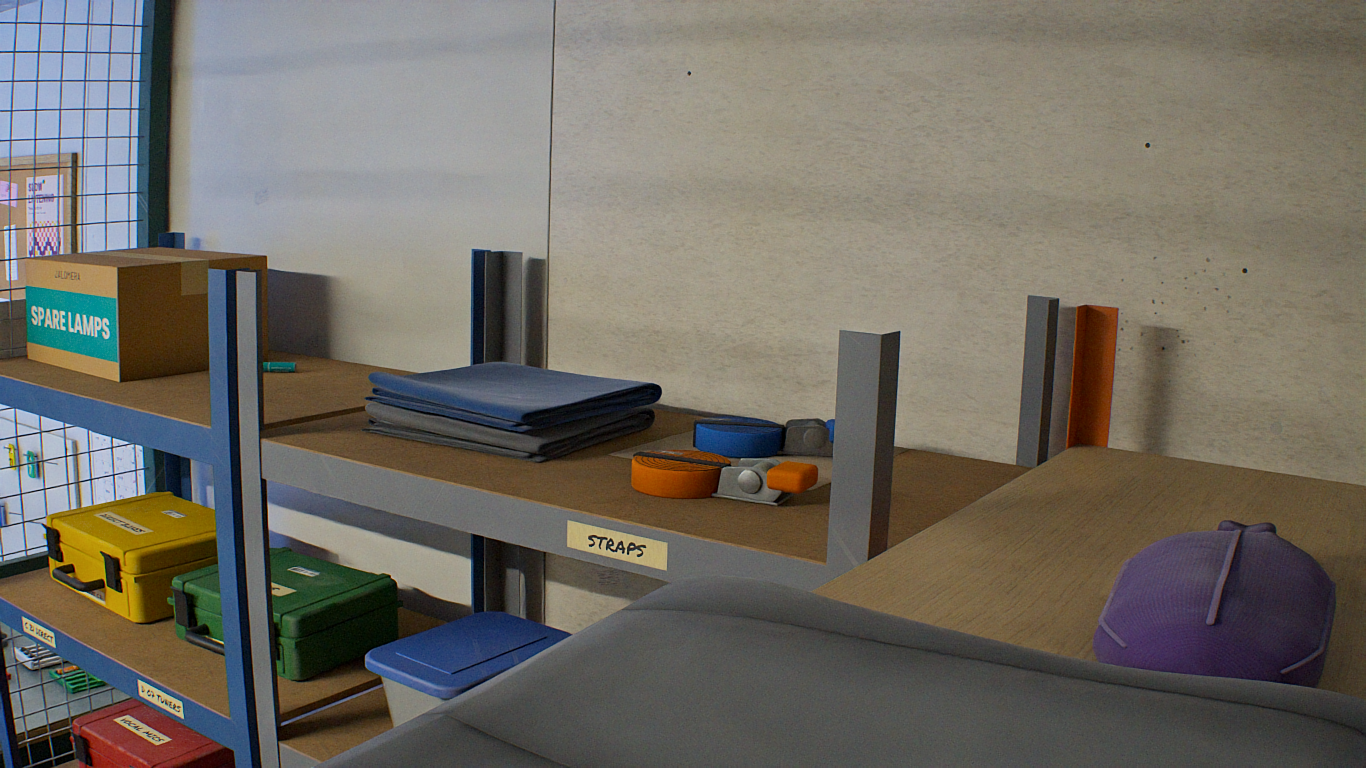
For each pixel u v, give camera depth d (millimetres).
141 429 1508
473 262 1696
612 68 1615
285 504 2102
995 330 1377
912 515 1135
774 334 1535
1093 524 962
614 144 1629
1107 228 1289
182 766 1865
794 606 450
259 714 1442
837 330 1487
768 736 384
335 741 1445
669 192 1592
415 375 1473
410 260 1860
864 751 370
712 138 1546
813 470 1162
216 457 1417
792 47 1468
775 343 1536
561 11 1648
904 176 1413
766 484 1154
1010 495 1048
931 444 1438
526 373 1521
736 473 1166
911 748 367
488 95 1736
